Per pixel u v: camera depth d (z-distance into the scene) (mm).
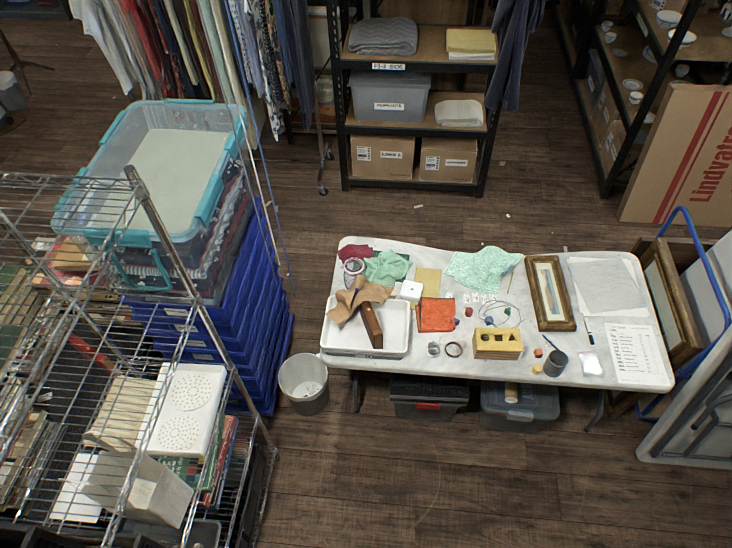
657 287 2473
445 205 3805
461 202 3821
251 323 2255
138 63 3245
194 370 1812
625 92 3632
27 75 5072
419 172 3862
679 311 2248
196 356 2245
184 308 1928
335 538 2419
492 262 2394
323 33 3607
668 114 3079
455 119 3380
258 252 2293
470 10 3283
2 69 5153
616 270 2445
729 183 3354
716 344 1983
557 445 2672
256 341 2337
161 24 2845
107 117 4596
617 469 2590
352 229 3671
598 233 3598
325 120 4165
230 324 1977
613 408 2696
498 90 2942
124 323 2302
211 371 1810
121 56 3153
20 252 3598
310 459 2653
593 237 3576
